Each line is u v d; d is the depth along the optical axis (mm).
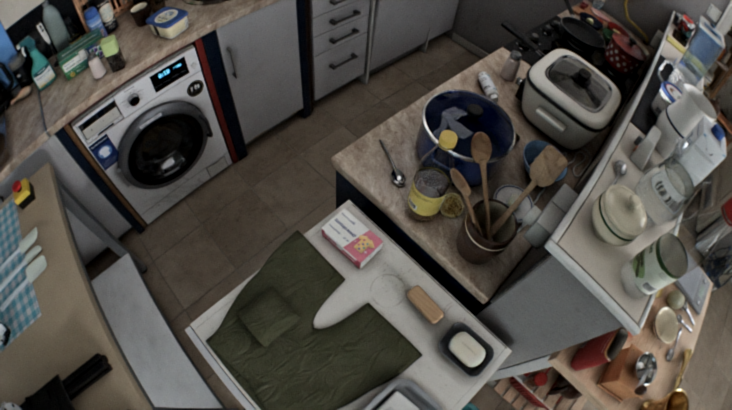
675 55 943
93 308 737
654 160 637
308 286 835
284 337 773
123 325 1333
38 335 673
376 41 2127
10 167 917
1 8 813
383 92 2392
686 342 767
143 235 1797
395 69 2521
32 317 692
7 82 1071
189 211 1887
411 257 971
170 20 1175
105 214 1507
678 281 847
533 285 631
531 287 640
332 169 2064
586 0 1697
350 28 1916
